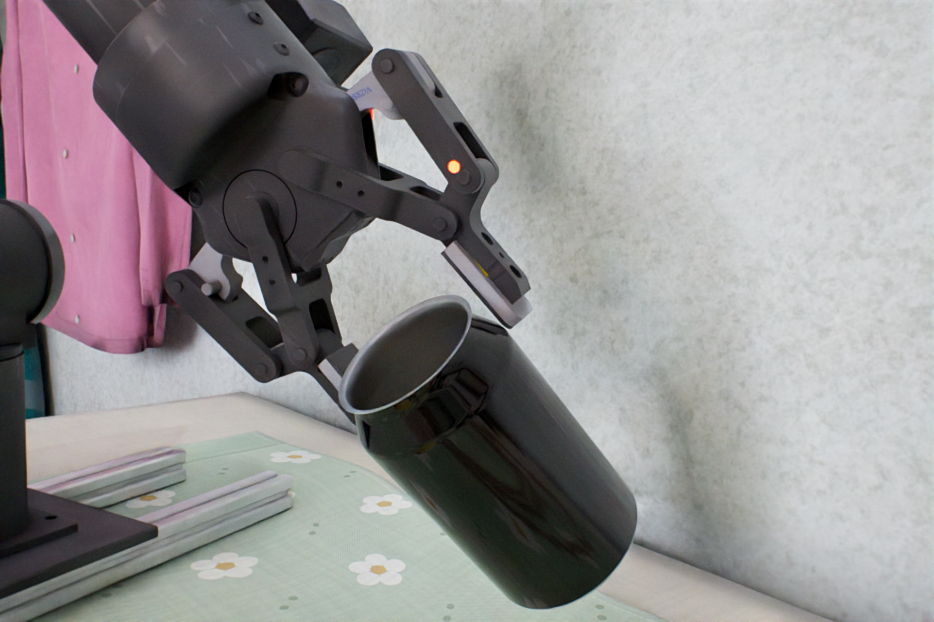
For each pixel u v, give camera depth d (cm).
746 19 46.8
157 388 104.2
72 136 100.7
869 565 43.7
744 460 48.4
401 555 48.2
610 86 53.5
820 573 45.6
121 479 53.7
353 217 33.5
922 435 41.5
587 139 55.0
